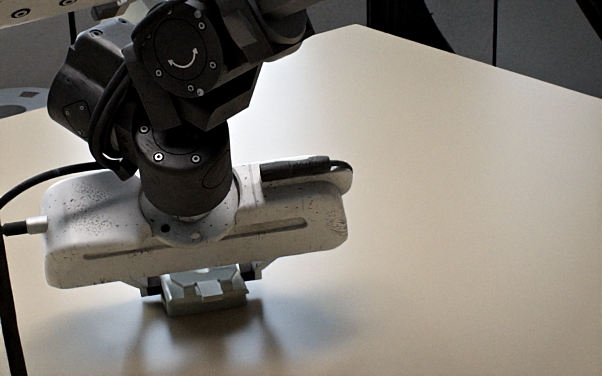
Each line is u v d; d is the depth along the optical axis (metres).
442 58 1.329
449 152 1.088
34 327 0.845
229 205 0.782
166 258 0.807
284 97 1.244
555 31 2.746
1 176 1.096
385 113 1.186
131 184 0.785
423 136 1.126
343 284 0.876
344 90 1.253
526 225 0.946
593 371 0.756
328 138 1.135
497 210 0.973
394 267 0.895
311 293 0.867
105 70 0.723
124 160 0.756
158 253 0.801
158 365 0.791
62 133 1.186
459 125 1.146
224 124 0.721
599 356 0.771
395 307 0.842
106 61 0.720
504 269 0.883
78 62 0.733
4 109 1.763
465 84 1.249
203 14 0.655
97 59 0.724
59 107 0.741
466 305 0.839
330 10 2.390
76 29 2.108
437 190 1.015
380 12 2.109
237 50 0.659
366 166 1.070
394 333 0.811
